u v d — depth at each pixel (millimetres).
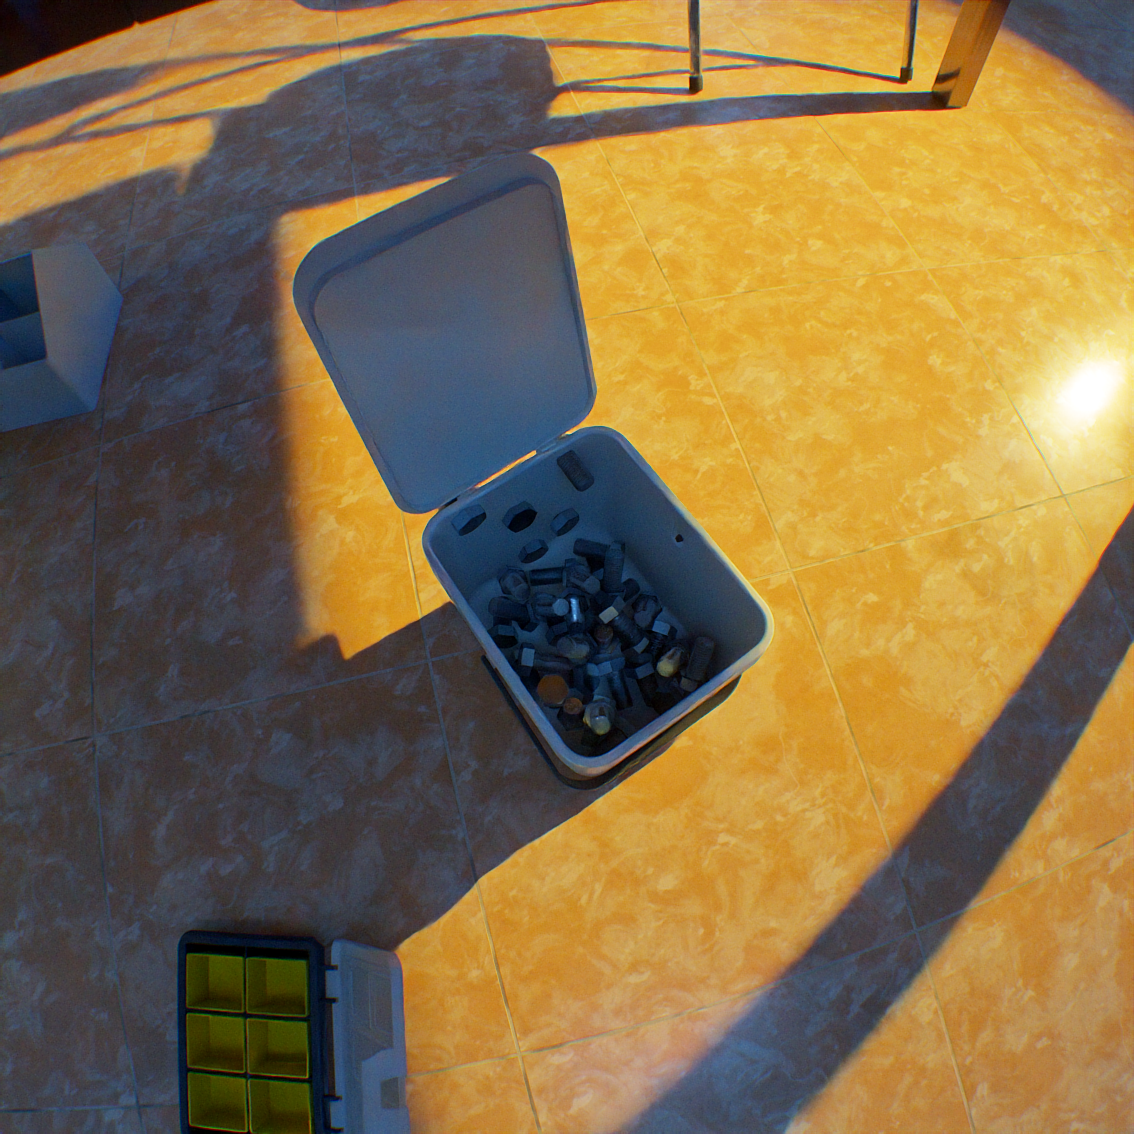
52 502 838
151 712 727
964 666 730
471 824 681
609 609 690
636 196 1026
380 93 1171
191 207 1061
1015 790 674
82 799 687
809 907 640
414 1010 609
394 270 442
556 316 542
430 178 1056
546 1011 609
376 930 640
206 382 905
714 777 694
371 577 786
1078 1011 577
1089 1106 536
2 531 823
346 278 426
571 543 795
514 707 606
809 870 654
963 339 912
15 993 599
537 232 481
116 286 994
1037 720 703
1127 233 1021
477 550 696
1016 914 623
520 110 1129
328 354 455
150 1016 599
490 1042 597
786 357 897
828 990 607
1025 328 922
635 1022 603
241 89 1211
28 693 735
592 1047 594
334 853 670
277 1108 565
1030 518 800
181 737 716
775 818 676
